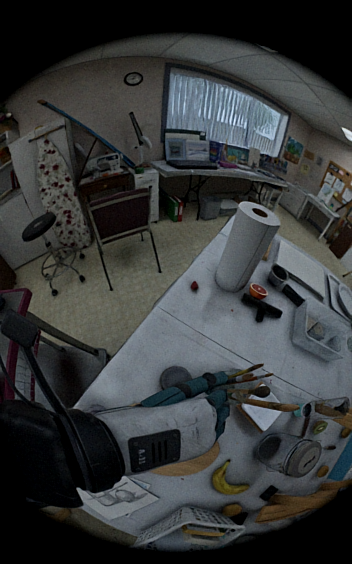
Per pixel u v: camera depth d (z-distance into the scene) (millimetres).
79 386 776
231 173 1467
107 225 911
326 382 347
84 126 807
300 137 1487
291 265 614
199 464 238
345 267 1931
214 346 435
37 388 692
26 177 750
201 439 93
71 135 822
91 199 1667
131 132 1149
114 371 377
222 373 166
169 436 82
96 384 350
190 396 130
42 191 921
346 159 1007
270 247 666
